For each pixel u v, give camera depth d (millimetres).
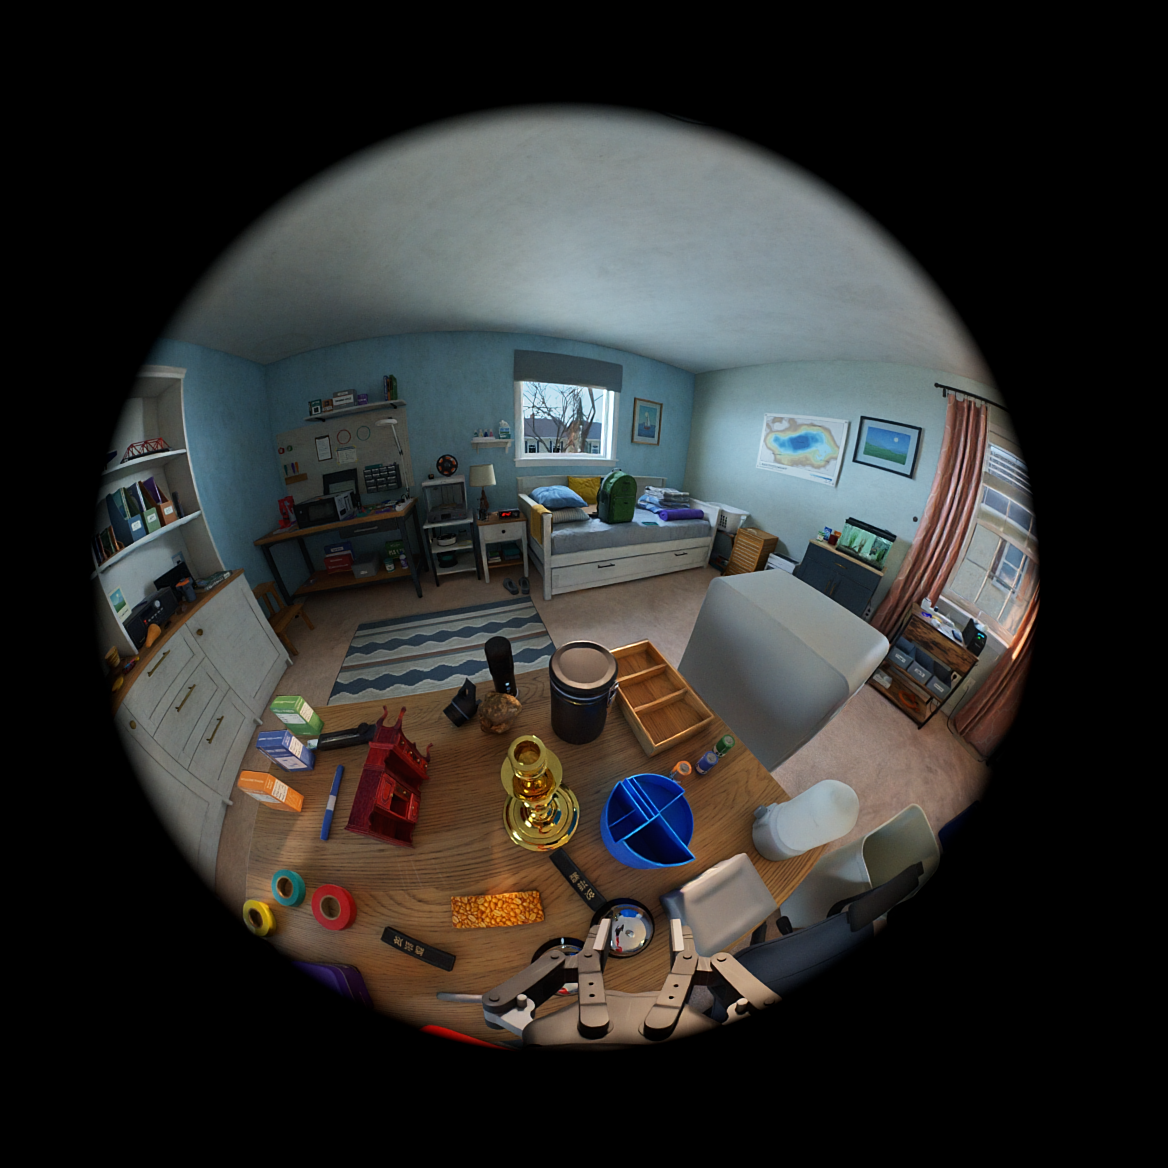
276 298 483
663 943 127
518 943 136
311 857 158
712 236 523
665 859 215
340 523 1563
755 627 602
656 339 1871
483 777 348
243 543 1177
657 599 2209
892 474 1050
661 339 1852
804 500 1871
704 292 1001
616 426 2678
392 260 649
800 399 1604
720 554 3020
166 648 333
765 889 133
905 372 648
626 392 2526
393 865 198
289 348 1040
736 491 2617
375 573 2053
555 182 344
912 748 596
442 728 422
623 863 230
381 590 2222
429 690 1289
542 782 202
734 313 1135
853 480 1382
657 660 575
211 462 778
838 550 1443
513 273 988
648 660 593
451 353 1783
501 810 303
